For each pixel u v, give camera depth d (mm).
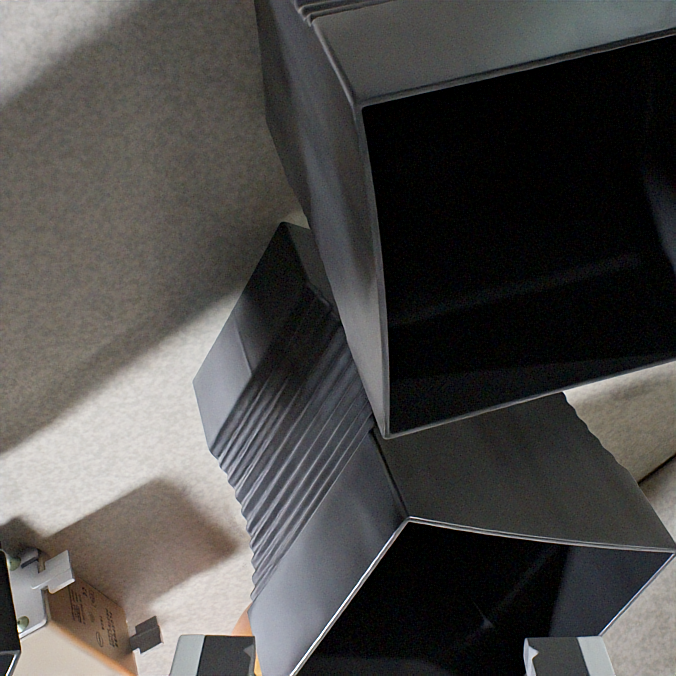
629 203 263
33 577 387
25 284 328
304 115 253
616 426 437
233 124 313
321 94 222
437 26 202
